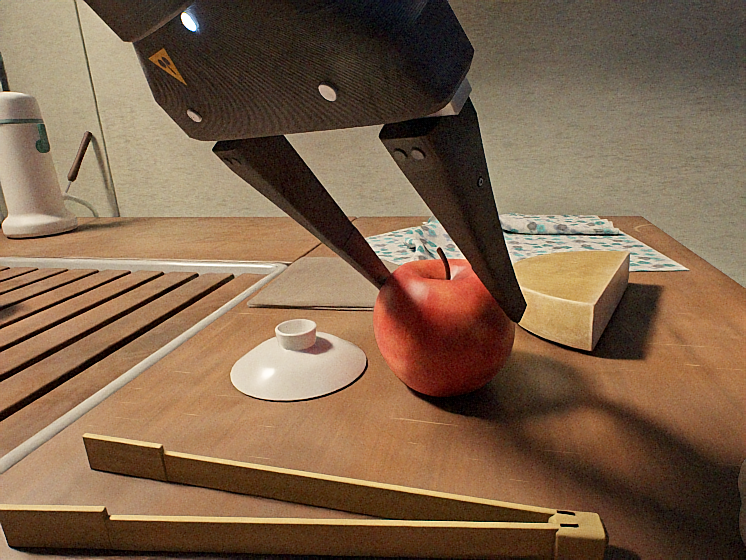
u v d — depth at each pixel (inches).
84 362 12.50
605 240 20.13
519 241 20.64
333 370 10.08
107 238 25.53
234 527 6.04
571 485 7.04
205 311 15.50
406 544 5.93
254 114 6.26
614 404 8.94
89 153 32.69
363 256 10.02
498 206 27.45
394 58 4.42
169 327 14.36
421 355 8.58
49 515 6.22
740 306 13.01
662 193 25.30
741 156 23.99
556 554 5.76
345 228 9.60
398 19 4.29
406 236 19.68
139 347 13.11
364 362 10.80
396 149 5.58
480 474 7.35
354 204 29.41
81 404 9.88
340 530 5.94
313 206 8.94
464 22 25.06
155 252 22.03
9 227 26.15
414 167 5.72
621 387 9.48
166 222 29.27
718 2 22.38
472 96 26.04
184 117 7.33
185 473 7.36
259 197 30.74
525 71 25.08
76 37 30.37
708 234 25.38
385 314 9.17
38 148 25.88
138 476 7.66
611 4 23.36
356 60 4.58
